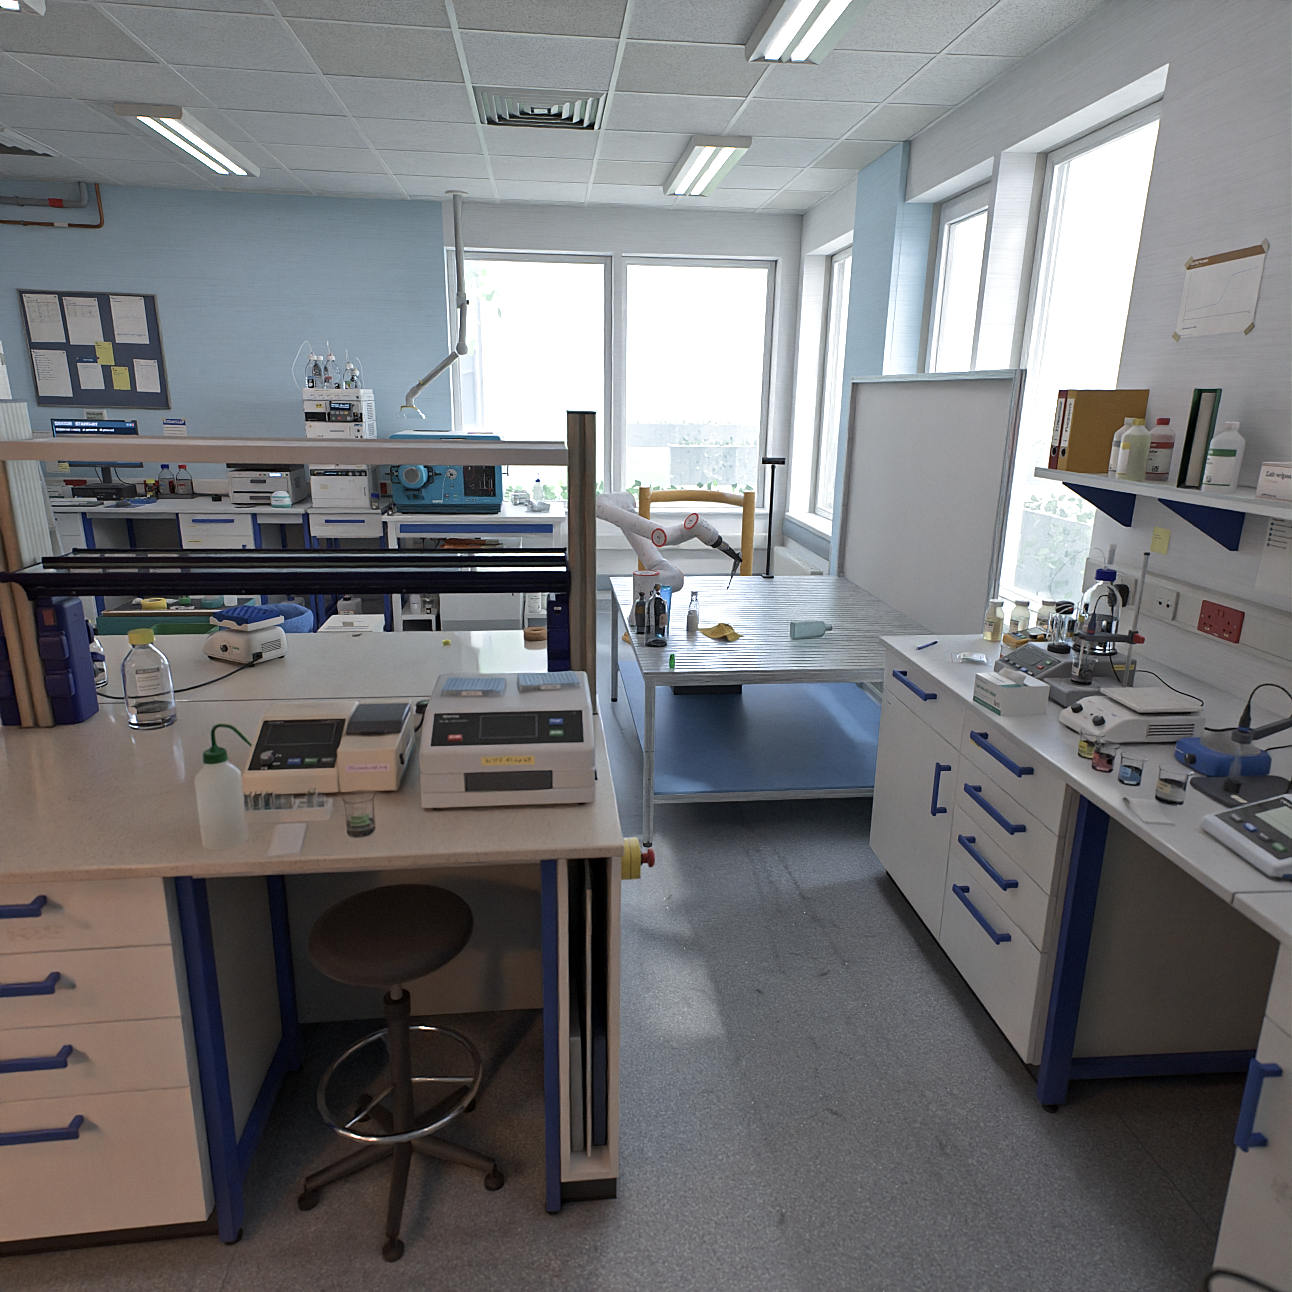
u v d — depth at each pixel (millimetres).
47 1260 1849
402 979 1747
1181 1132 2197
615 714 4917
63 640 2100
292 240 6243
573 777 1751
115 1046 1675
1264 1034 1496
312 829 1673
